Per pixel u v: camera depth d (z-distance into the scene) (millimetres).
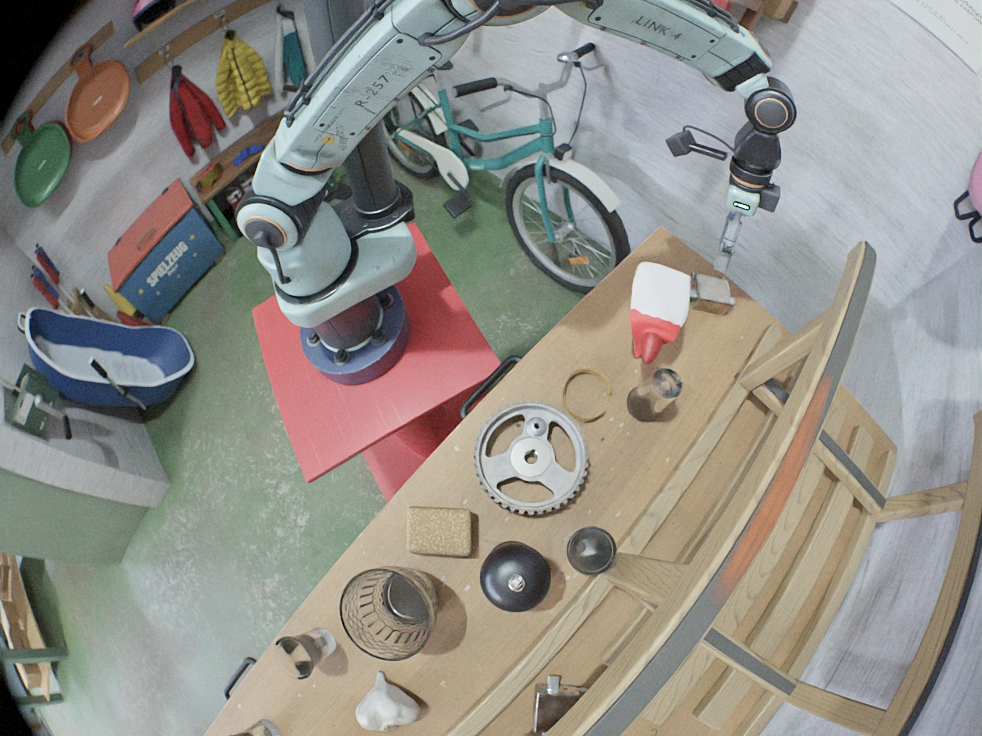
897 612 336
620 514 427
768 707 351
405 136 1198
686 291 413
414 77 185
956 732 137
